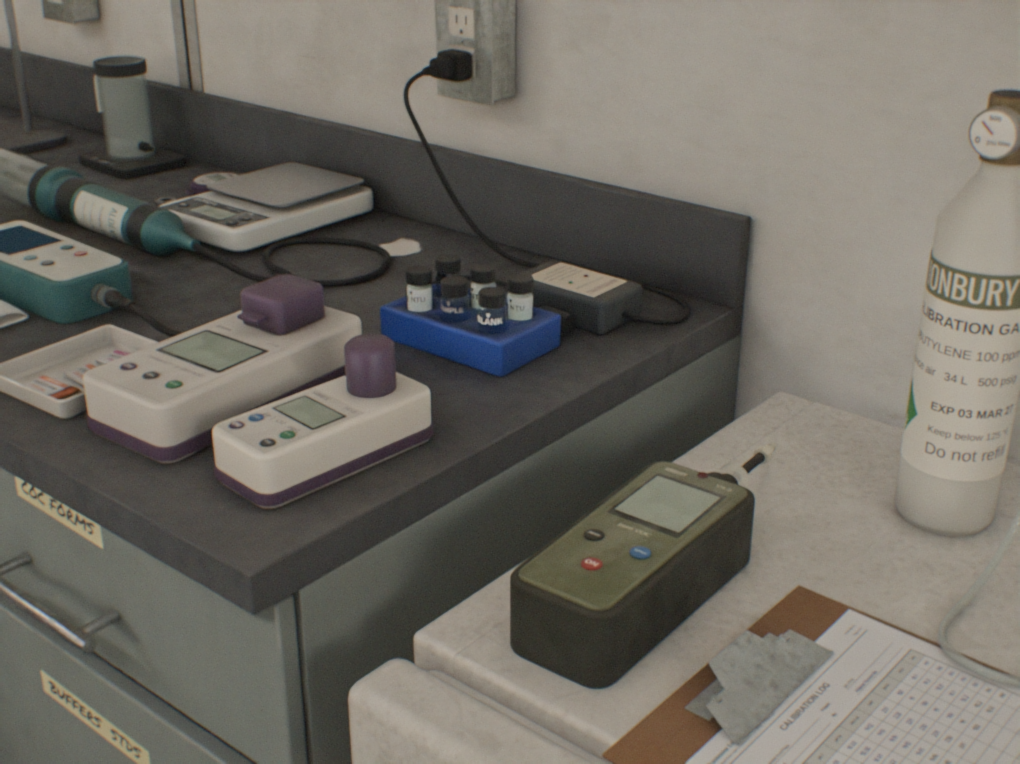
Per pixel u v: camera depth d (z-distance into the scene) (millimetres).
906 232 1116
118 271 1217
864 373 1189
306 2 1510
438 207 1452
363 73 1487
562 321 1162
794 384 1243
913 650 822
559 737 776
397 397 954
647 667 813
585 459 1097
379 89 1479
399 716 779
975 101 1040
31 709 1191
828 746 740
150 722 1033
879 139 1104
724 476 940
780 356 1243
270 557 836
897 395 1174
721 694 768
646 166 1272
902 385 1168
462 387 1073
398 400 950
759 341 1253
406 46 1429
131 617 993
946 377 905
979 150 846
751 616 863
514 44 1322
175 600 937
